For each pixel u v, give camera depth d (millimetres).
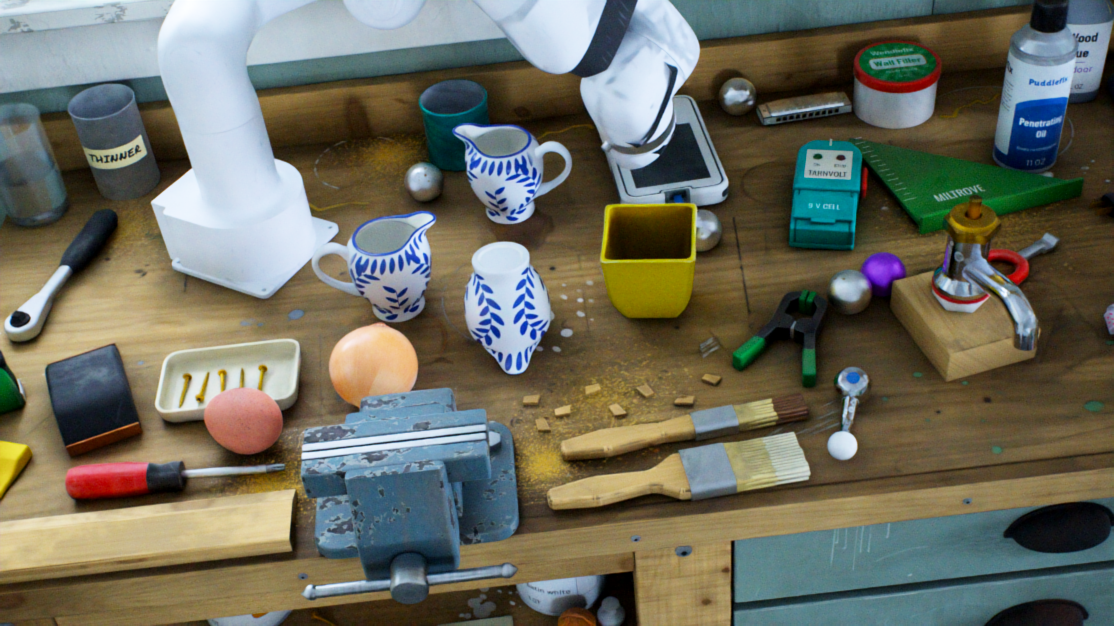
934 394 1225
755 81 1599
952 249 1213
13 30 1450
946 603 1337
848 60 1590
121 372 1282
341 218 1494
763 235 1414
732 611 1332
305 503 1187
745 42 1567
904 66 1522
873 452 1179
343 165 1570
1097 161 1463
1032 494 1159
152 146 1592
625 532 1149
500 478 1172
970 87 1587
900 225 1408
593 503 1149
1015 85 1400
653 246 1346
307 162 1580
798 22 1575
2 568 1138
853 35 1568
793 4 1559
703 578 1280
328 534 1140
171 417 1264
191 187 1427
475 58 1573
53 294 1412
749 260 1385
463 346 1323
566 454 1189
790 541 1254
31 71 1520
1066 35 1367
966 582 1325
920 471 1160
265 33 1512
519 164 1401
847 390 1205
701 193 1439
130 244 1489
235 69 1290
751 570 1278
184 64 1264
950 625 1362
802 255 1385
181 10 1277
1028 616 1343
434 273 1410
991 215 1196
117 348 1334
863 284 1286
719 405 1236
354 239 1314
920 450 1176
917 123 1537
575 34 1223
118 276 1448
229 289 1417
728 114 1585
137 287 1431
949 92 1583
